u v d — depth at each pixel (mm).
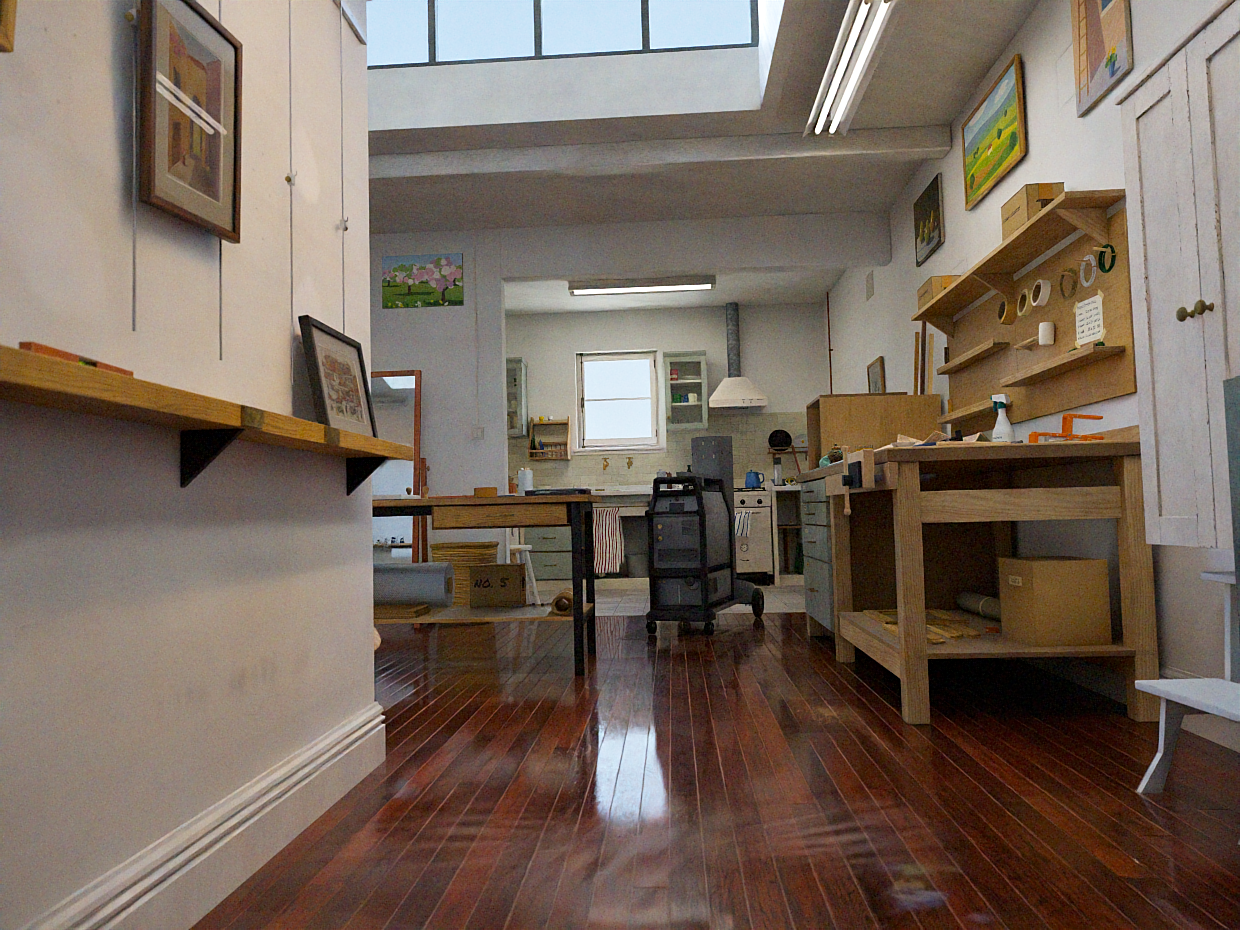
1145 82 2255
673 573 4943
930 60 4005
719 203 5796
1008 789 2135
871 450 2866
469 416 6120
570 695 3381
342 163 2352
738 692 3354
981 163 4160
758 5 4478
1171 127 2160
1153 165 2244
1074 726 2718
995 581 3935
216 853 1606
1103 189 2923
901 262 5742
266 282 1926
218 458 1699
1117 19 2912
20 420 1184
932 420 4914
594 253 6124
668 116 4470
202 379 1649
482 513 3834
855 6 3455
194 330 1626
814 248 6028
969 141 4314
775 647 4424
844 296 7607
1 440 1149
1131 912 1481
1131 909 1492
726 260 6063
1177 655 2712
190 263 1620
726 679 3619
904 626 2806
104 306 1368
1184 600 2666
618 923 1490
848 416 4945
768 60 4037
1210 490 2034
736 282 7816
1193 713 2091
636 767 2401
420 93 4535
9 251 1173
